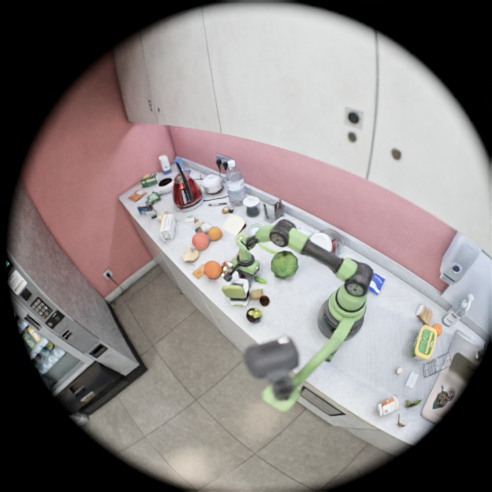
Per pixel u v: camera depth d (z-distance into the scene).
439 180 0.310
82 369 0.981
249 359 0.328
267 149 1.063
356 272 0.588
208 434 1.172
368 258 0.984
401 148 0.339
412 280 0.836
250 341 1.006
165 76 0.686
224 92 0.567
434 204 0.347
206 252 1.115
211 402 1.353
